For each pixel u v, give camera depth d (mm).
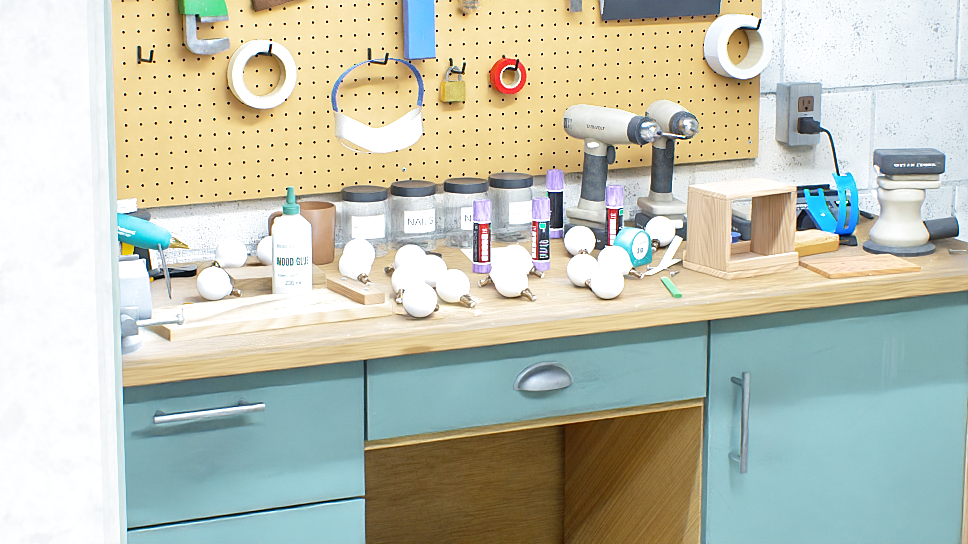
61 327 712
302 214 4023
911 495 4148
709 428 3939
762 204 4061
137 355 3451
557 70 4292
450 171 4239
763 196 4057
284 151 4095
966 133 4741
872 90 4628
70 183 705
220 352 3478
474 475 4380
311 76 4090
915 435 4126
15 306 705
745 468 3931
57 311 710
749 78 4469
